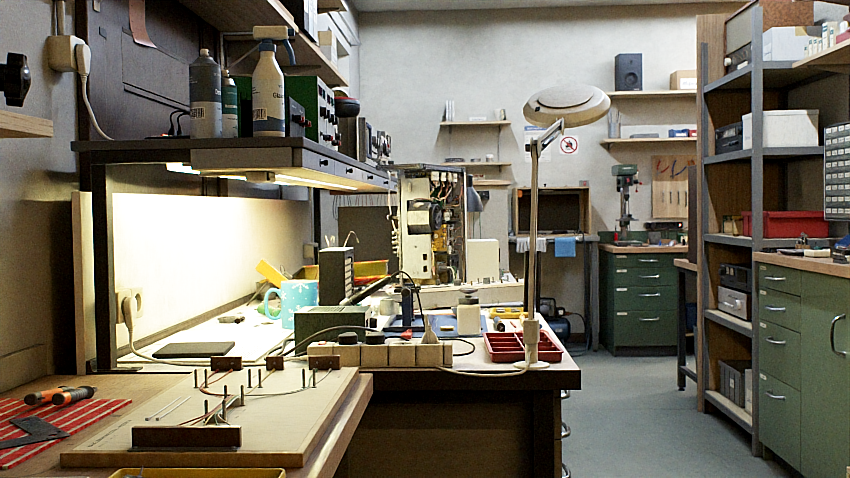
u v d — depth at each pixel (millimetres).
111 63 1919
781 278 3291
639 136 6465
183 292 2201
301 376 1460
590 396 4841
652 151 6665
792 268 3210
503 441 1638
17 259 1537
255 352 1787
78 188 1785
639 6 6630
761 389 3563
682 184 6640
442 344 1620
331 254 2010
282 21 2611
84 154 1786
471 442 1642
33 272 1593
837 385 2836
